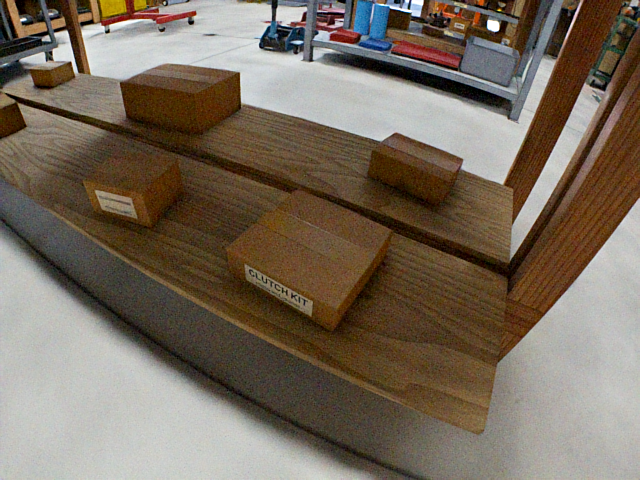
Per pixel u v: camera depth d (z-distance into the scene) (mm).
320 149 843
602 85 3849
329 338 475
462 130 1577
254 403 601
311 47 2080
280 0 5105
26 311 655
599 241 434
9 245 787
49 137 818
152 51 2253
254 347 685
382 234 549
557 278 509
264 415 587
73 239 834
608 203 395
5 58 1666
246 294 513
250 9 4045
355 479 519
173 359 642
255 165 765
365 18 2226
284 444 553
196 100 782
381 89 1863
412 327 500
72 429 502
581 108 2459
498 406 629
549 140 846
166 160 612
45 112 946
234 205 658
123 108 962
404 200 724
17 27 2709
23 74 1942
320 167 783
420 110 1693
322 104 1602
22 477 425
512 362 706
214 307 491
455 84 2171
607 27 599
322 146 855
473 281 577
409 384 434
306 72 1963
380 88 1874
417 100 1802
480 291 562
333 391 635
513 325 615
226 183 707
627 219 1224
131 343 651
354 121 1491
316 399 620
